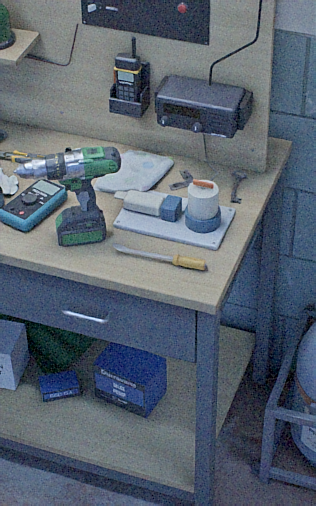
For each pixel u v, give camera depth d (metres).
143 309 2.385
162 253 2.381
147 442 2.855
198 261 2.323
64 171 2.270
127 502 2.906
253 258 3.004
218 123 2.414
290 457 3.008
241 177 2.566
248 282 3.067
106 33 2.489
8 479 2.968
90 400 2.966
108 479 2.963
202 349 2.403
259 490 2.927
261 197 2.520
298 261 2.953
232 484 2.943
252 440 3.055
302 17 2.480
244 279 3.066
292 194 2.816
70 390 2.955
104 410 2.939
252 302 3.111
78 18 2.490
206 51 2.426
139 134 2.644
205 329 2.359
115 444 2.852
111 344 2.940
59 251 2.391
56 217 2.407
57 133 2.723
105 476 2.846
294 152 2.729
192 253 2.379
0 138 2.698
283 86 2.617
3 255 2.390
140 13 2.419
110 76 2.564
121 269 2.345
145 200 2.445
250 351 3.091
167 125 2.469
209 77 2.443
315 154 2.711
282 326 3.130
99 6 2.440
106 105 2.623
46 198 2.475
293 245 2.924
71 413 2.933
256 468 2.969
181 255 2.375
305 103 2.626
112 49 2.512
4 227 2.455
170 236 2.405
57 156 2.273
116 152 2.288
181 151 2.633
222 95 2.424
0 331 2.969
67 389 2.950
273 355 3.219
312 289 3.000
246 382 3.217
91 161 2.267
